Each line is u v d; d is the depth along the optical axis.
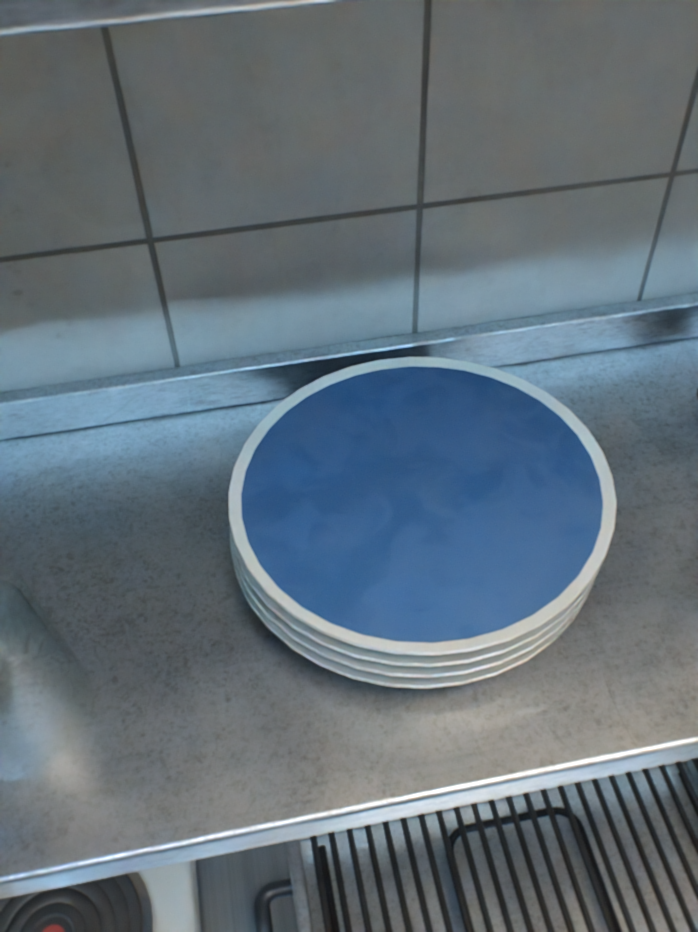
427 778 0.412
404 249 0.529
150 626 0.469
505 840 0.781
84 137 0.445
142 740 0.427
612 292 0.584
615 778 0.816
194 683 0.447
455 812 0.798
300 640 0.429
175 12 0.147
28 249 0.483
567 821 0.843
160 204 0.479
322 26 0.428
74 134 0.443
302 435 0.496
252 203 0.489
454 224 0.523
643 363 0.596
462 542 0.442
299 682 0.446
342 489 0.469
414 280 0.547
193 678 0.449
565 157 0.505
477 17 0.439
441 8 0.432
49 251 0.486
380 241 0.522
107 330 0.531
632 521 0.508
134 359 0.550
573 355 0.603
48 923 0.756
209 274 0.516
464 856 0.824
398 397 0.512
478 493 0.463
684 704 0.433
